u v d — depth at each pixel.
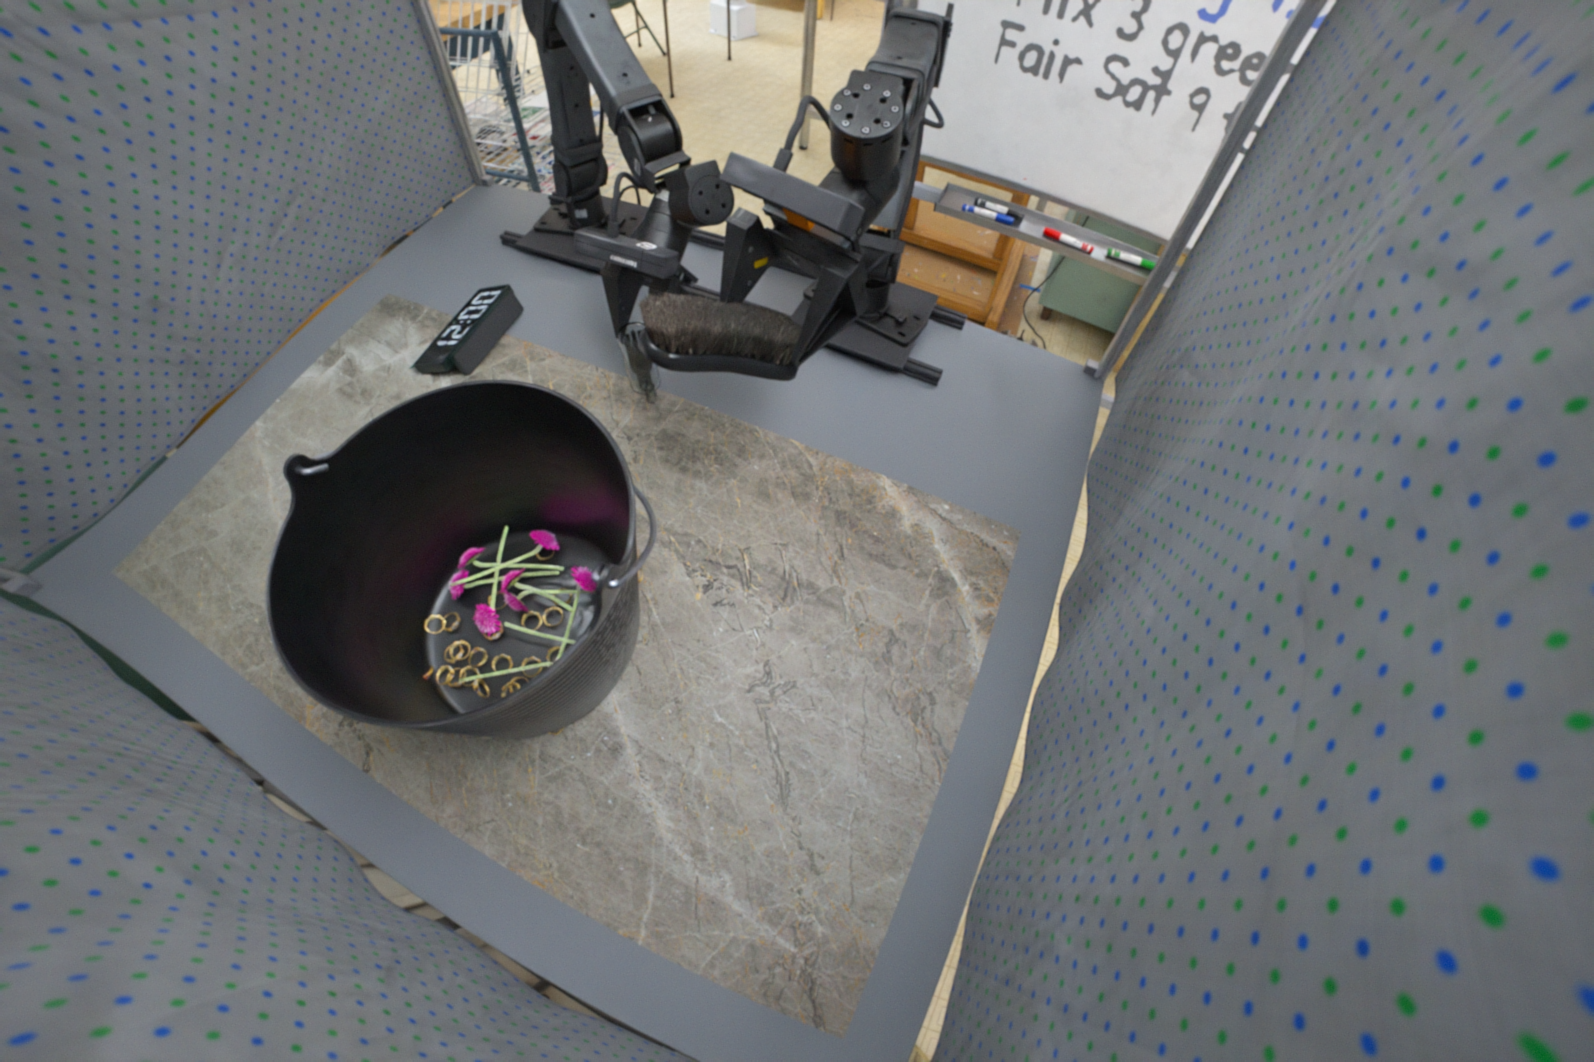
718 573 0.719
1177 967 0.241
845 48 3.696
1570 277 0.171
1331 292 0.329
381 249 0.979
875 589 0.724
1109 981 0.289
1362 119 0.338
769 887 0.559
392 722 0.391
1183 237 0.697
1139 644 0.453
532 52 3.502
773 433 0.825
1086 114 1.125
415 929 0.459
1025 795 0.580
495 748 0.599
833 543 0.750
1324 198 0.374
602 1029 0.462
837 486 0.791
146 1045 0.209
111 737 0.428
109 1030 0.208
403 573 0.613
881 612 0.710
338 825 0.541
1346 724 0.213
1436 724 0.168
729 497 0.771
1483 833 0.137
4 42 0.513
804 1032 0.497
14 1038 0.196
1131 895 0.305
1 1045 0.193
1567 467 0.154
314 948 0.327
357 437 0.516
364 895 0.486
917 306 0.940
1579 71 0.200
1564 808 0.123
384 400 0.812
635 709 0.634
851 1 4.325
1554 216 0.188
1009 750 0.642
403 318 0.897
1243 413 0.414
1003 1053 0.368
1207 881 0.249
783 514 0.764
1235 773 0.275
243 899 0.347
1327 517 0.272
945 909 0.560
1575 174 0.187
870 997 0.516
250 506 0.710
